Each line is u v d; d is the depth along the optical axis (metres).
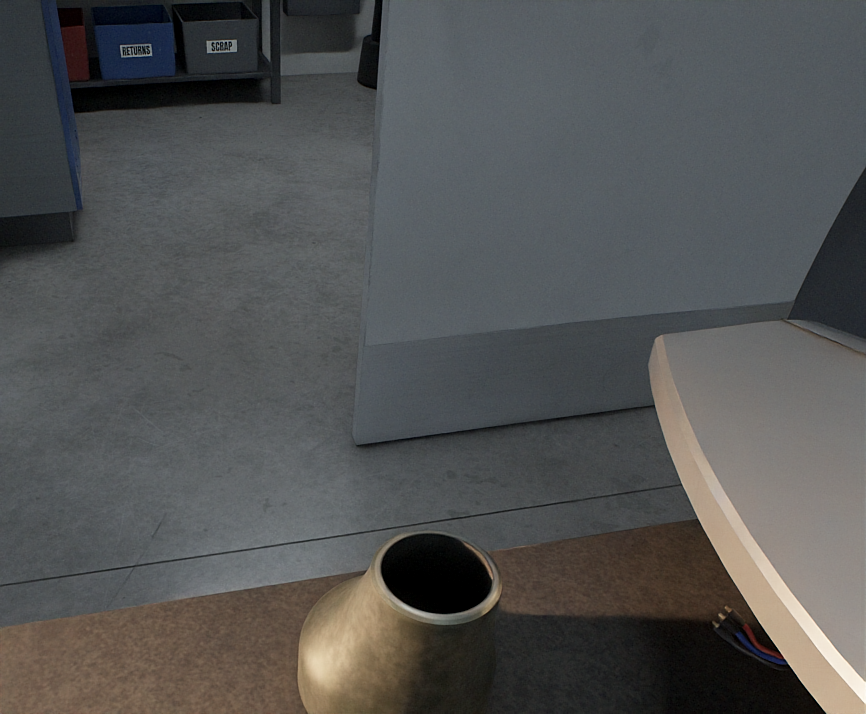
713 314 1.808
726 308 1.804
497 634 0.378
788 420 0.292
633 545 0.424
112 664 0.365
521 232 1.570
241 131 3.594
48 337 2.221
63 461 1.809
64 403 1.981
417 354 1.708
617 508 1.693
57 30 2.549
